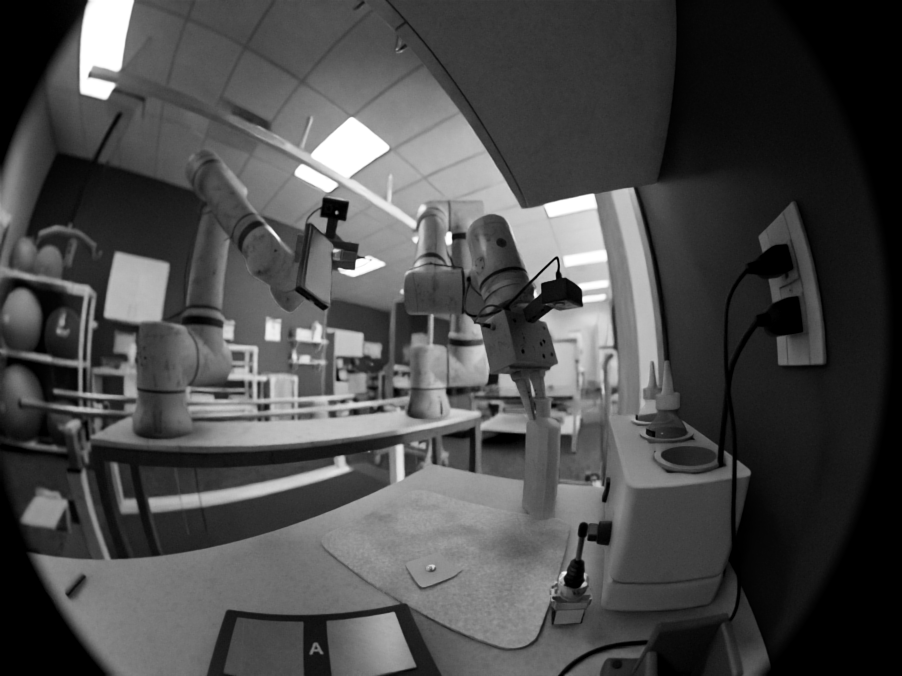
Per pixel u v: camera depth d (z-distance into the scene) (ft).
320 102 5.817
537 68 0.724
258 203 10.135
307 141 7.255
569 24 0.502
